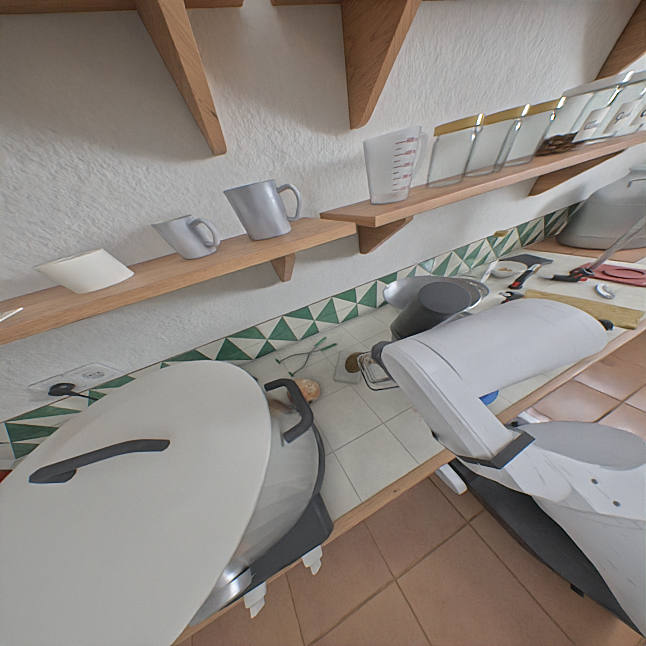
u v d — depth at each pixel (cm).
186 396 25.0
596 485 8.2
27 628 12.4
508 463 8.9
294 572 78.9
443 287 13.5
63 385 47.4
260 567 28.8
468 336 12.0
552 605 63.6
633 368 115.8
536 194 73.2
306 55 29.1
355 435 46.7
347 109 35.3
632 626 52.1
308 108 33.1
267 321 63.3
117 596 12.9
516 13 36.0
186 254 30.2
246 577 21.0
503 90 44.5
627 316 58.5
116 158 28.3
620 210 77.9
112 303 24.4
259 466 18.1
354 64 30.0
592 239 88.1
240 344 65.1
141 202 32.5
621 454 9.1
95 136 26.3
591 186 91.7
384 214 32.2
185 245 28.9
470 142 50.1
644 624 8.4
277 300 59.5
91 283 26.5
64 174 27.4
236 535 14.7
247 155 34.0
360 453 43.5
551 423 13.3
